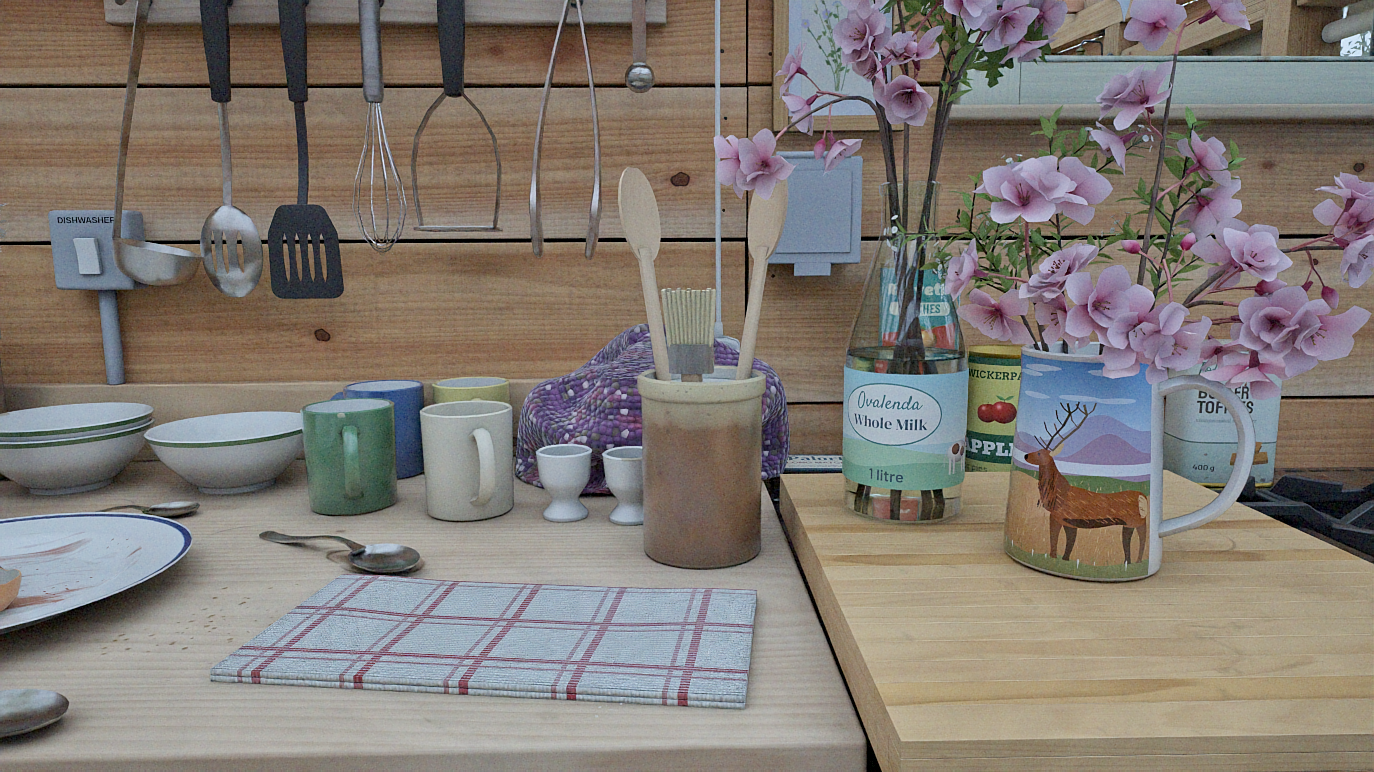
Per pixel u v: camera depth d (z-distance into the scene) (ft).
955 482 2.163
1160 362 1.545
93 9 3.168
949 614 1.632
